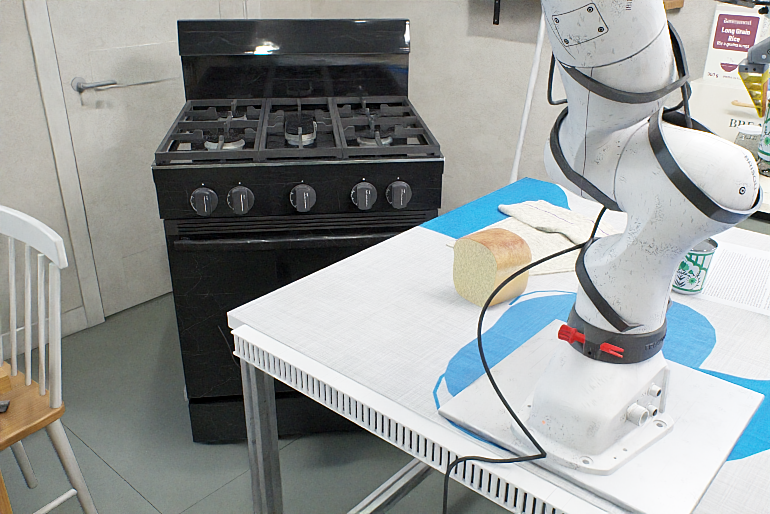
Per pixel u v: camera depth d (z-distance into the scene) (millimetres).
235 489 2033
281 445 2209
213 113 2249
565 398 864
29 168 2507
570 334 879
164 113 2849
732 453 891
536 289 1296
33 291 2646
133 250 2923
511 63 2632
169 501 1988
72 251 2711
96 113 2632
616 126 724
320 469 2112
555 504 813
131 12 2629
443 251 1447
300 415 2184
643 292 836
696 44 2179
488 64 2700
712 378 1023
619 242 825
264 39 2323
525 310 1224
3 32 2320
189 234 1893
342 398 1020
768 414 964
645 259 810
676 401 972
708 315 1213
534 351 1085
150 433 2256
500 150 2785
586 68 680
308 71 2402
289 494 2017
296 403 2163
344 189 1897
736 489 833
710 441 896
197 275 1945
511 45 2609
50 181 2576
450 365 1066
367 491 2031
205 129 2160
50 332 1573
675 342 1132
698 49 2180
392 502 1728
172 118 2883
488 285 1197
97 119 2641
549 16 668
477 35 2693
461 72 2795
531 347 1095
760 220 1606
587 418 846
